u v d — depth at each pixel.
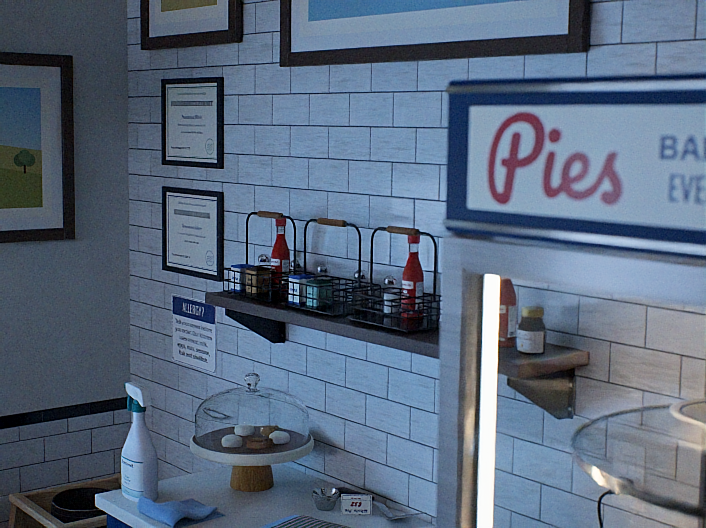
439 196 2.464
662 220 1.246
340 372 2.766
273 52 2.892
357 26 2.607
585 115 1.318
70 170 3.366
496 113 1.425
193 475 2.862
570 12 2.120
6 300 3.305
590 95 1.311
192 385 3.303
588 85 1.310
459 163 1.481
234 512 2.594
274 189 2.928
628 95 1.271
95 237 3.466
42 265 3.365
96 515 3.104
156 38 3.278
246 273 2.734
